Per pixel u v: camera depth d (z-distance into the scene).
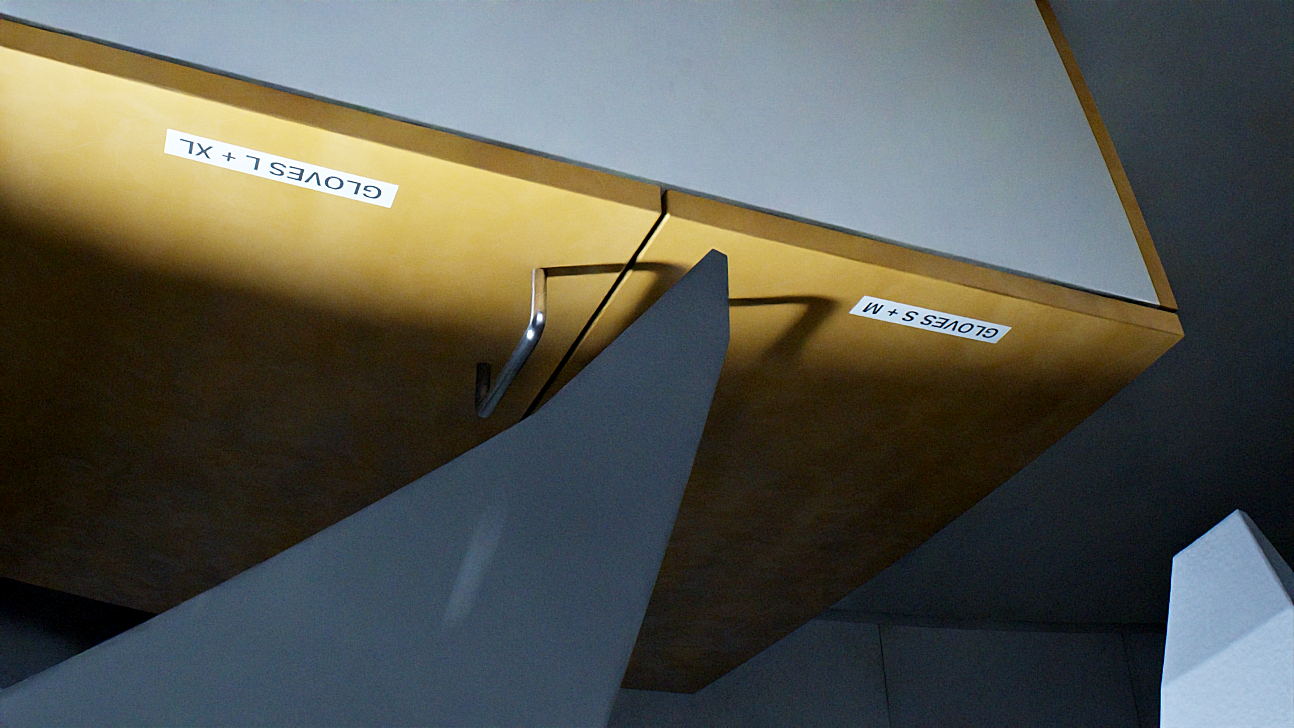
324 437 0.730
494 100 0.572
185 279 0.614
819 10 0.725
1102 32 0.878
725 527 0.804
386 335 0.641
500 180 0.544
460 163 0.538
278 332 0.645
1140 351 0.634
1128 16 0.864
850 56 0.700
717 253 0.098
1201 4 0.848
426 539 0.051
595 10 0.648
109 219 0.581
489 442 0.060
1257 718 0.078
